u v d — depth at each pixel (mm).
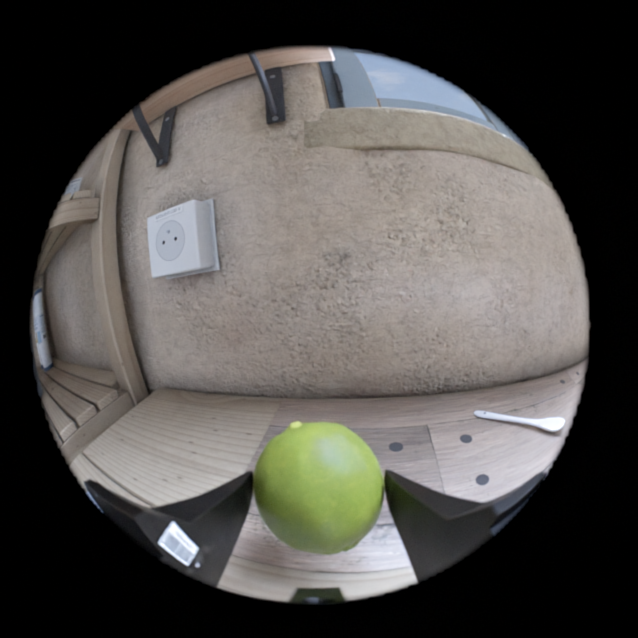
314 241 283
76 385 316
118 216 325
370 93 271
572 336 223
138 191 299
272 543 121
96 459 173
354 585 77
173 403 319
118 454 196
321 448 93
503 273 247
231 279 304
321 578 88
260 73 155
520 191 205
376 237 263
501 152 184
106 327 316
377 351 298
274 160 254
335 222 272
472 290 256
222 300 315
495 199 223
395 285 273
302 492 80
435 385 293
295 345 322
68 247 379
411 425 234
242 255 293
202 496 70
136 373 361
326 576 90
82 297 405
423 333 285
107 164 237
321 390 322
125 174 297
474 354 274
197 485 176
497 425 195
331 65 274
